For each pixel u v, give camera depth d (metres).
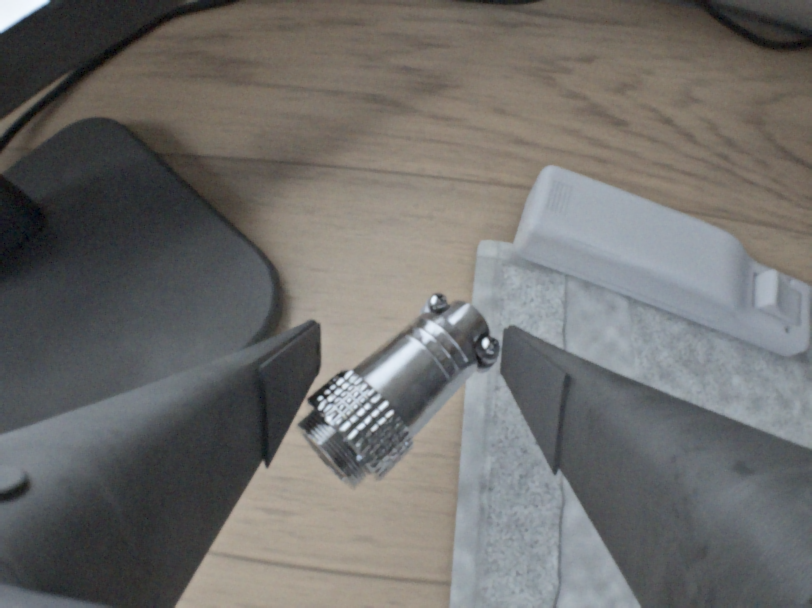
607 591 0.161
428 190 0.218
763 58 0.265
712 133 0.239
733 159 0.234
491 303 0.197
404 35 0.252
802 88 0.259
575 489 0.074
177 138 0.224
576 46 0.255
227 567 0.163
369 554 0.167
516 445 0.179
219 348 0.176
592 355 0.191
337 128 0.228
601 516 0.063
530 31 0.258
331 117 0.231
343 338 0.194
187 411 0.056
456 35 0.254
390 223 0.212
